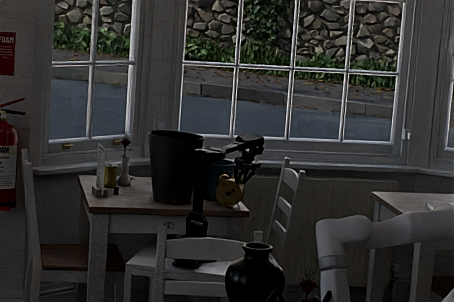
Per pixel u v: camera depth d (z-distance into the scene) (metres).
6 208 5.463
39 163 5.662
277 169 6.341
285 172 5.729
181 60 6.182
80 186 5.572
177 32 6.115
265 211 6.244
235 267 3.519
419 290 5.274
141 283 6.257
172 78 6.149
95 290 5.164
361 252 6.393
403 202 5.658
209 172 5.347
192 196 5.442
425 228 3.224
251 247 3.579
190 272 4.776
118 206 5.120
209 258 4.163
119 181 5.567
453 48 6.327
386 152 6.487
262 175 6.277
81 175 5.746
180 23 6.148
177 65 6.183
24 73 5.553
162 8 6.057
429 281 5.276
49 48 5.631
